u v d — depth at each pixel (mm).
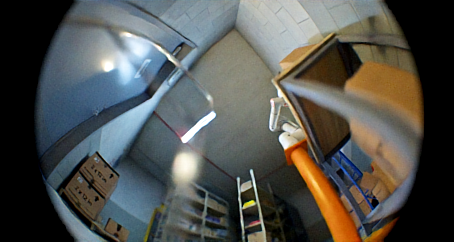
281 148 3412
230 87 2667
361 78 230
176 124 3012
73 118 399
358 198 593
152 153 3431
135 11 307
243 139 3233
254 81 2617
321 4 331
